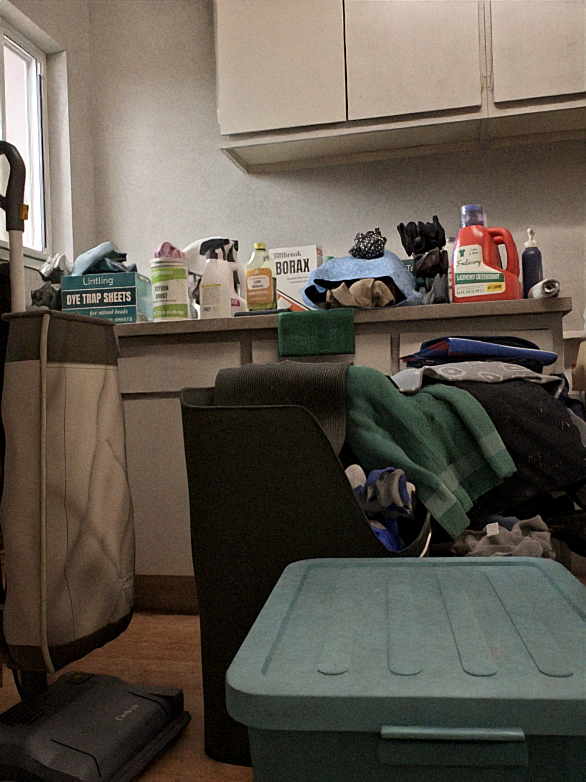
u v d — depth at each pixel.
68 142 2.736
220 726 1.305
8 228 1.345
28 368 1.218
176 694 1.413
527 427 1.437
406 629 0.805
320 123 2.373
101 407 1.334
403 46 2.312
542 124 2.444
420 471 1.374
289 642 0.785
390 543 1.324
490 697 0.615
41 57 2.727
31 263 2.442
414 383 1.512
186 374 2.151
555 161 2.524
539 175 2.536
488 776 0.634
